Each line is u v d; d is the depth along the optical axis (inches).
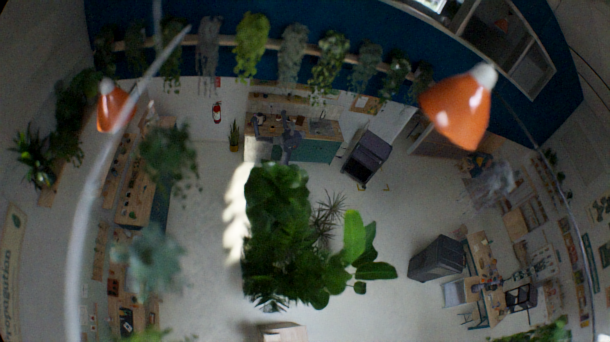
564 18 42.28
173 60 62.04
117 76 58.80
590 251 101.71
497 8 99.50
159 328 84.28
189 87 130.74
